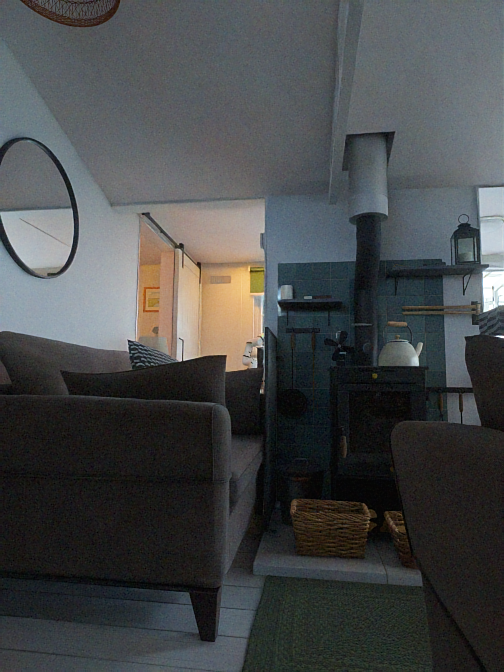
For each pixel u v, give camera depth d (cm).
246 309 487.1
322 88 199.3
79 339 244.3
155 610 139.8
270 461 219.0
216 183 261.1
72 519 131.9
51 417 130.7
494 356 61.6
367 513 175.2
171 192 270.5
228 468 128.8
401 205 257.2
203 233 399.5
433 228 253.2
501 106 203.4
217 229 388.6
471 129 216.2
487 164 236.9
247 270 491.6
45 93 208.8
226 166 247.7
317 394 249.4
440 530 50.7
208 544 125.8
